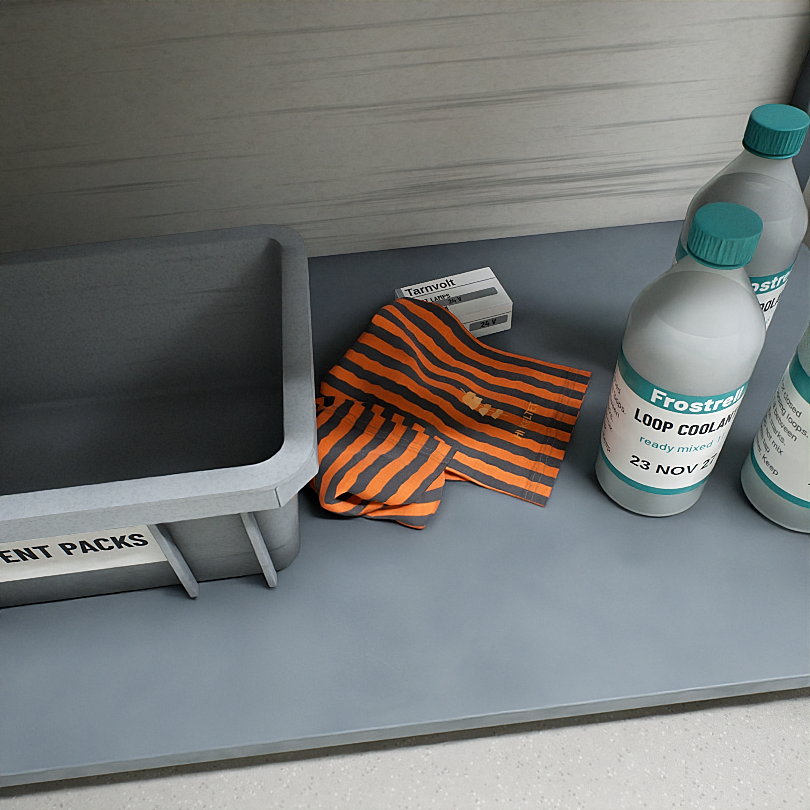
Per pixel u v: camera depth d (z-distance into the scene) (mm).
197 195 777
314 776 656
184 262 612
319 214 808
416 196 804
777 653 508
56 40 653
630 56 716
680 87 745
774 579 545
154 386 691
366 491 570
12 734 495
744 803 626
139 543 500
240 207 792
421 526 582
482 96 730
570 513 591
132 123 714
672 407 491
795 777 638
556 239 835
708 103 760
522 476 615
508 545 574
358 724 489
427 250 832
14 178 742
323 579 562
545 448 633
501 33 688
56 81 679
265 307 649
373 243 843
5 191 751
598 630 525
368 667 515
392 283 796
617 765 651
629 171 809
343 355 725
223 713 498
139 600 557
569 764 653
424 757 663
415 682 506
